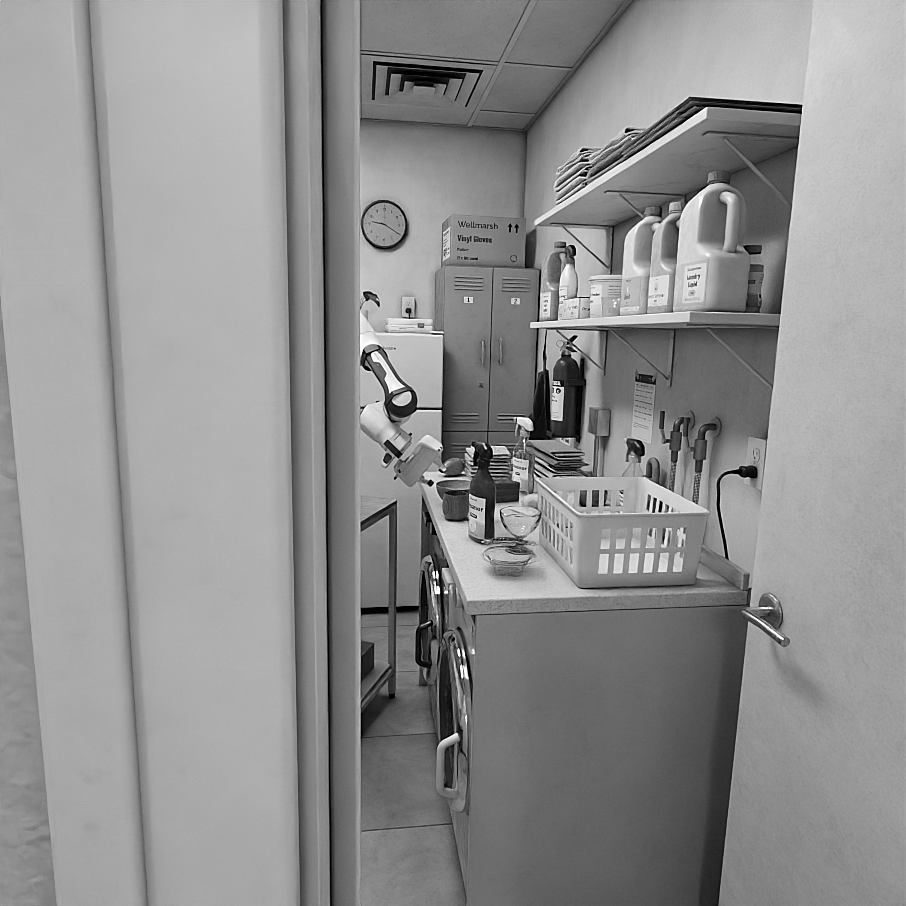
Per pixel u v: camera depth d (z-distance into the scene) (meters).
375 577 3.371
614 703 1.425
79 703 0.146
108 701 0.147
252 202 0.136
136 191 0.133
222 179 0.135
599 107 2.580
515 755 1.413
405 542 3.361
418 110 3.428
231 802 0.159
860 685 0.989
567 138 2.982
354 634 0.222
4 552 0.155
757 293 1.424
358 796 0.233
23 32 0.123
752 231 1.569
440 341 3.210
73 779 0.149
